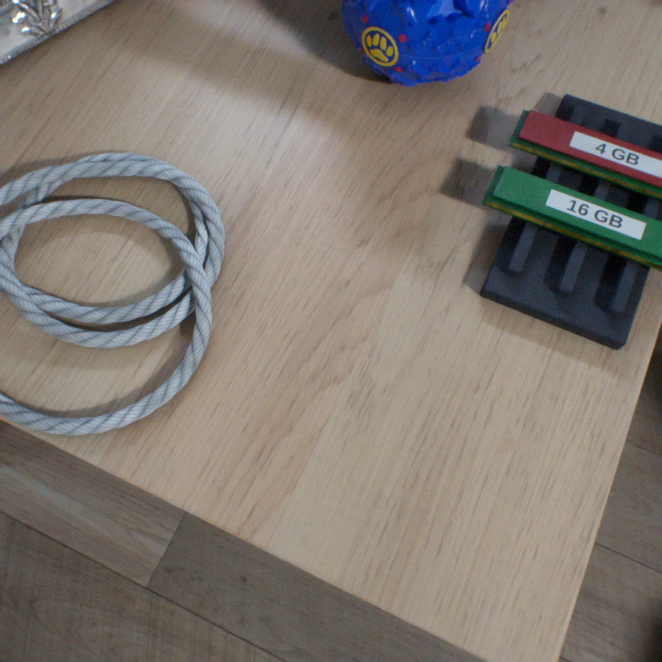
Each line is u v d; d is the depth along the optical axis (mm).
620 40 470
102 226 417
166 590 1023
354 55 468
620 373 376
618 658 980
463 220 415
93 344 378
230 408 371
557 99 451
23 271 405
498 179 399
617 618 1001
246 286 400
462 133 441
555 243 395
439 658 983
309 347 384
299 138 441
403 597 332
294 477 356
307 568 339
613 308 370
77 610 1014
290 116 448
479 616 329
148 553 1044
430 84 457
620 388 373
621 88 454
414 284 399
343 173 430
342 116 448
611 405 369
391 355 382
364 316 391
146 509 1070
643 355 380
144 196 425
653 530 1048
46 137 444
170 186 428
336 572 337
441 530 344
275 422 367
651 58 464
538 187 394
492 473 355
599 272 387
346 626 1001
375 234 412
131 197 425
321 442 363
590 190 409
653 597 1011
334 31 477
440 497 351
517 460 358
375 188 425
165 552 1045
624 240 379
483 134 441
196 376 378
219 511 349
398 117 447
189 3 489
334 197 423
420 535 344
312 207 420
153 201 424
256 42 474
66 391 376
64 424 358
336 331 388
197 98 455
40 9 456
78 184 429
